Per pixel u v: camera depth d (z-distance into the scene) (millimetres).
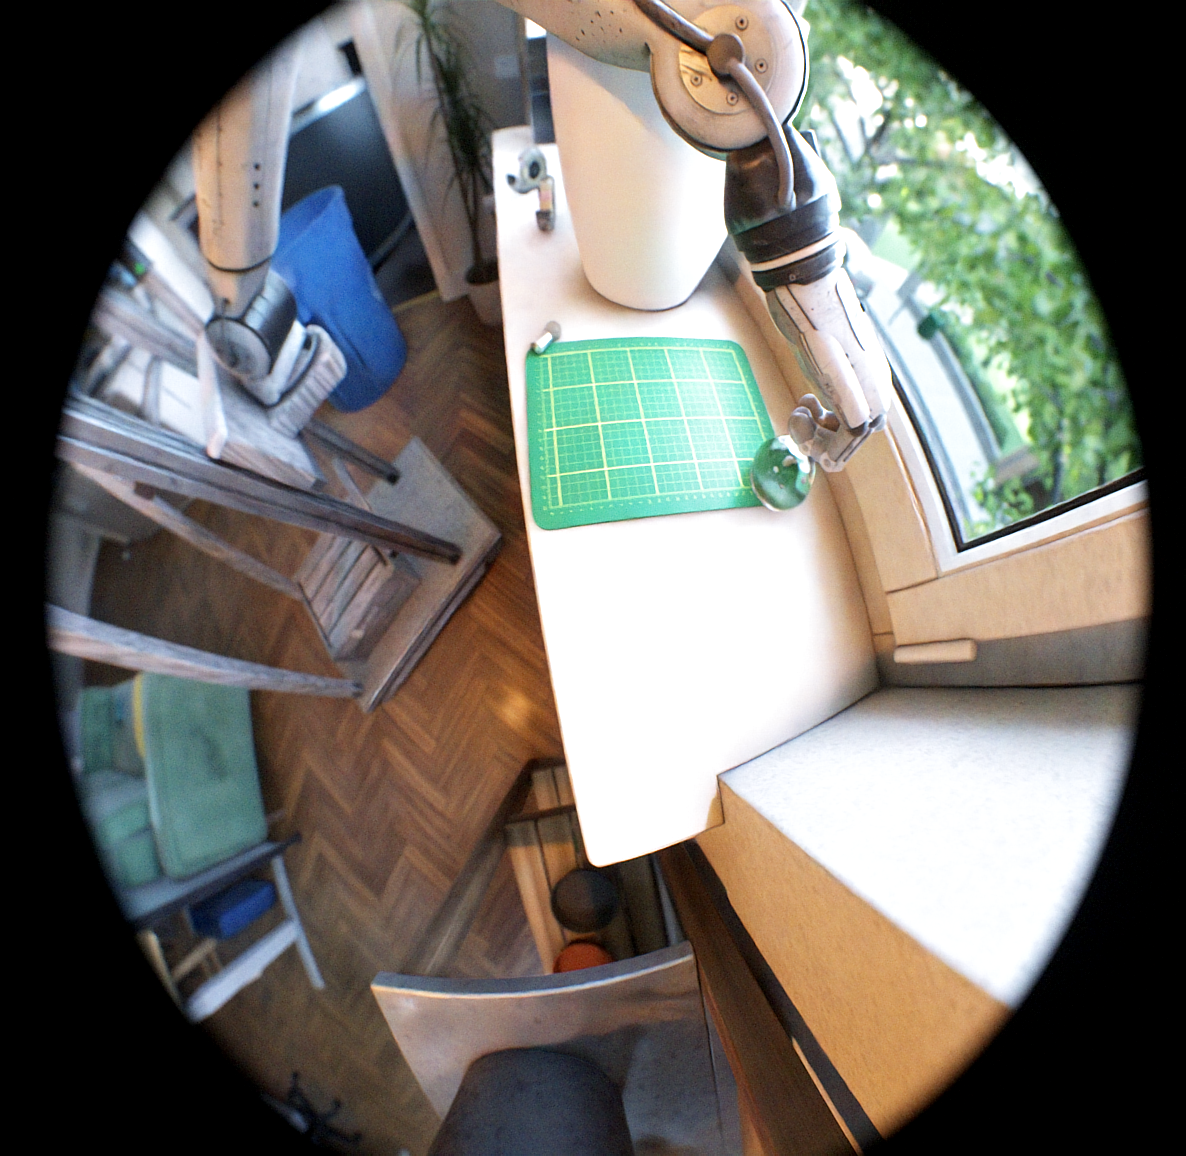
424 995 167
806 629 279
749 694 266
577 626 273
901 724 187
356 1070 559
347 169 883
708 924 228
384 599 810
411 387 1286
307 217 672
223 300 167
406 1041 149
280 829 850
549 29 56
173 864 310
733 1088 144
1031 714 89
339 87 512
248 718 800
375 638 867
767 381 340
